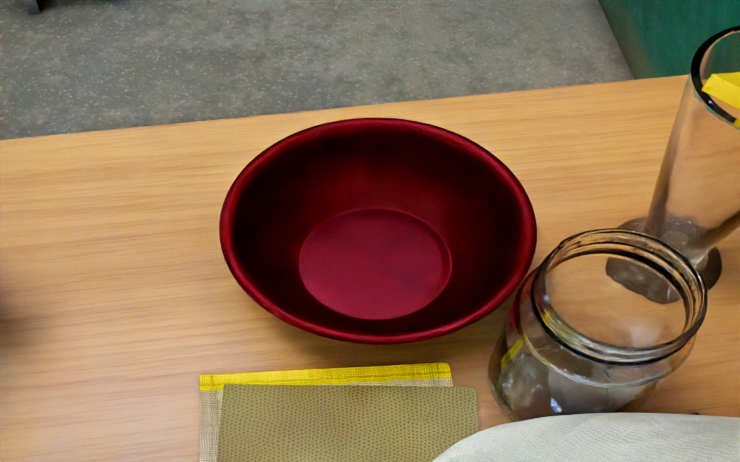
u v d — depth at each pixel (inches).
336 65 70.77
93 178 23.84
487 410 20.62
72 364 21.09
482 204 22.28
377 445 20.07
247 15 73.46
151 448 20.07
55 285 22.17
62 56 70.95
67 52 71.17
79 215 23.23
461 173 22.41
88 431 20.26
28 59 70.75
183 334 21.52
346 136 22.33
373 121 22.23
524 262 20.19
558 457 16.58
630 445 15.67
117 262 22.52
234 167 24.07
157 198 23.53
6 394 20.69
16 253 22.63
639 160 24.34
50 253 22.64
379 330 21.11
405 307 21.87
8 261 22.51
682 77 25.89
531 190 23.79
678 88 25.67
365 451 20.00
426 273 22.35
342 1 74.41
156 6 73.88
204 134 24.64
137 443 20.13
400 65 70.85
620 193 23.77
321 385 20.79
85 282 22.22
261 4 74.13
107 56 71.00
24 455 19.96
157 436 20.21
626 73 70.67
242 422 20.31
